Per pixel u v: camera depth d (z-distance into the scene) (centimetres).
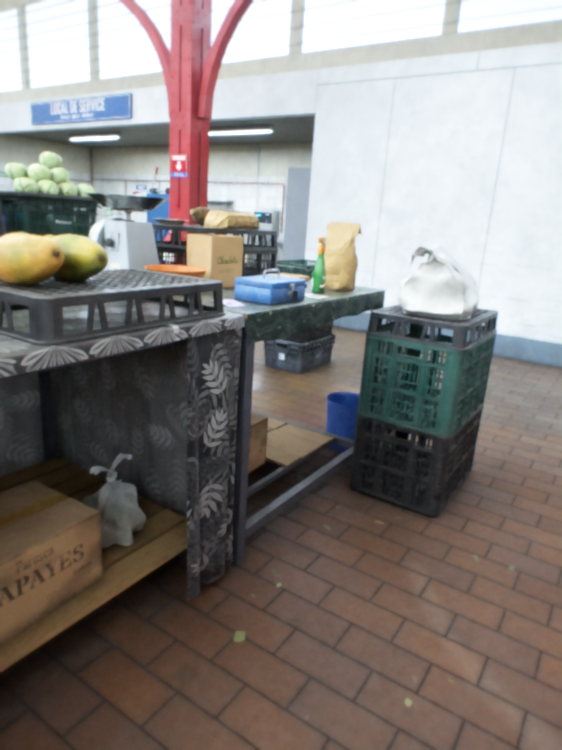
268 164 1024.4
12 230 352.4
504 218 503.5
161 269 197.1
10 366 97.8
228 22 506.3
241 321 154.2
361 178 574.3
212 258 199.6
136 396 191.2
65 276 127.9
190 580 158.1
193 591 160.0
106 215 1279.0
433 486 218.4
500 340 526.2
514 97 479.1
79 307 149.1
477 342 216.3
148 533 172.8
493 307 525.0
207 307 156.6
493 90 487.4
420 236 551.2
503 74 480.4
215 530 163.6
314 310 190.5
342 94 567.5
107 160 1268.8
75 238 125.3
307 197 637.2
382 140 553.4
